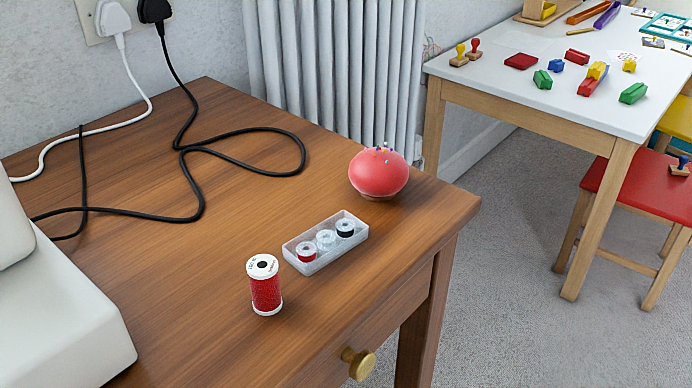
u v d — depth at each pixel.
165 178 0.622
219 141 0.690
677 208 1.260
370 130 1.186
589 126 1.163
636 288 1.489
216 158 0.657
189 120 0.726
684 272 1.538
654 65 1.396
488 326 1.385
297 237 0.537
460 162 1.891
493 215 1.759
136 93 0.799
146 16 0.729
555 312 1.421
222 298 0.471
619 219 1.740
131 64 0.773
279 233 0.542
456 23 1.487
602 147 1.183
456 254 1.607
